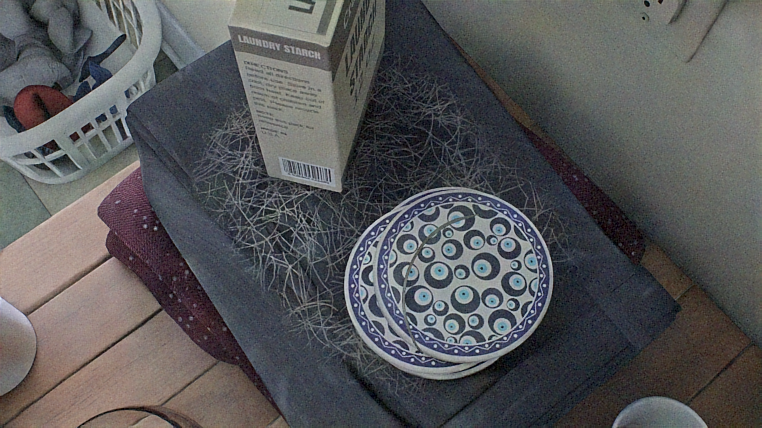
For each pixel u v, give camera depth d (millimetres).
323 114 441
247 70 419
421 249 480
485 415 480
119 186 576
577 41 570
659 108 541
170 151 548
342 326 505
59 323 585
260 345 509
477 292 470
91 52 1734
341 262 520
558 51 597
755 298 583
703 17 451
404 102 555
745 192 522
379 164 546
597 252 528
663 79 520
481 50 689
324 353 506
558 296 511
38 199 1613
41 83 1649
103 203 572
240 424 561
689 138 535
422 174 544
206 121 552
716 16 446
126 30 1670
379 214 533
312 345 508
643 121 564
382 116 560
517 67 658
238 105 556
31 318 586
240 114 554
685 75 501
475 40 687
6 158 1477
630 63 537
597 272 520
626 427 557
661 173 584
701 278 625
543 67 626
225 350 557
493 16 641
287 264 521
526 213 535
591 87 590
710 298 632
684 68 498
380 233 492
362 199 537
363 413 489
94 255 605
